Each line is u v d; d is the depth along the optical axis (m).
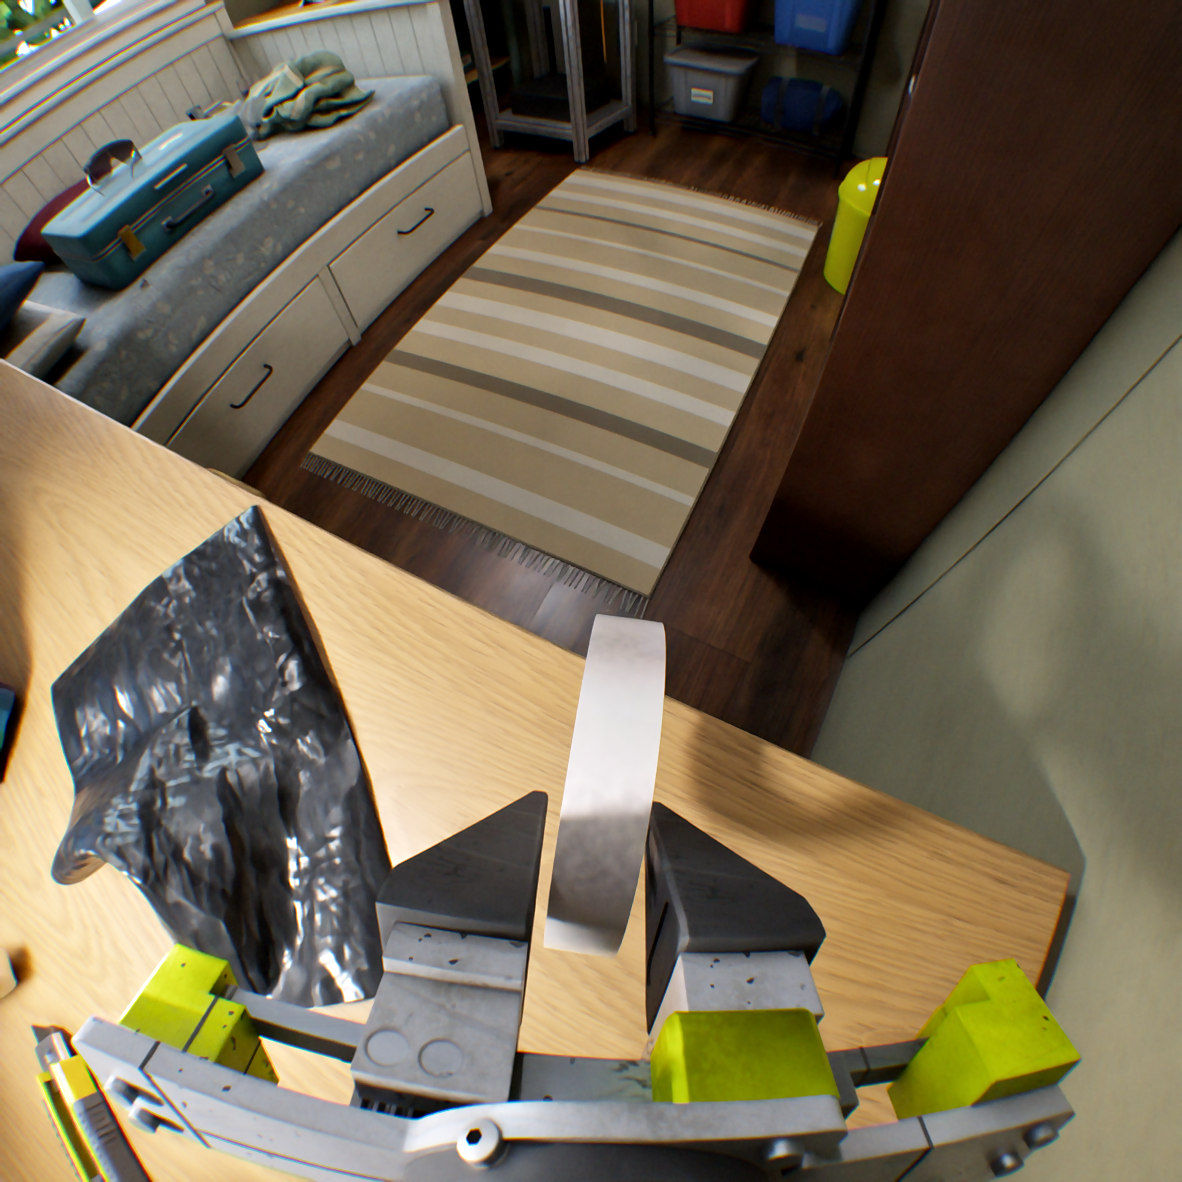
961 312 0.446
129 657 0.286
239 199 0.956
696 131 1.842
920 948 0.206
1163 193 0.243
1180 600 0.215
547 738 0.262
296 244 1.114
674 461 1.188
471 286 1.481
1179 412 0.246
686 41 1.620
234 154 0.899
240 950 0.203
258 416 1.239
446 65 1.145
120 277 0.850
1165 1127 0.102
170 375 0.987
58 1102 0.178
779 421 1.218
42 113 0.888
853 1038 0.193
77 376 0.793
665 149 1.778
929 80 0.284
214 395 1.088
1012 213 0.335
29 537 0.351
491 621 0.287
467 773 0.259
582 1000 0.214
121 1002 0.215
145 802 0.217
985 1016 0.064
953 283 0.426
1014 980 0.070
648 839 0.133
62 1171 0.171
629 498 1.161
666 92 1.870
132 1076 0.053
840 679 0.980
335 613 0.296
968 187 0.340
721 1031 0.063
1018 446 0.518
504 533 1.155
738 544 1.109
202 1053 0.062
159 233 0.870
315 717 0.269
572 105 1.521
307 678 0.275
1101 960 0.173
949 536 0.674
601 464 1.199
